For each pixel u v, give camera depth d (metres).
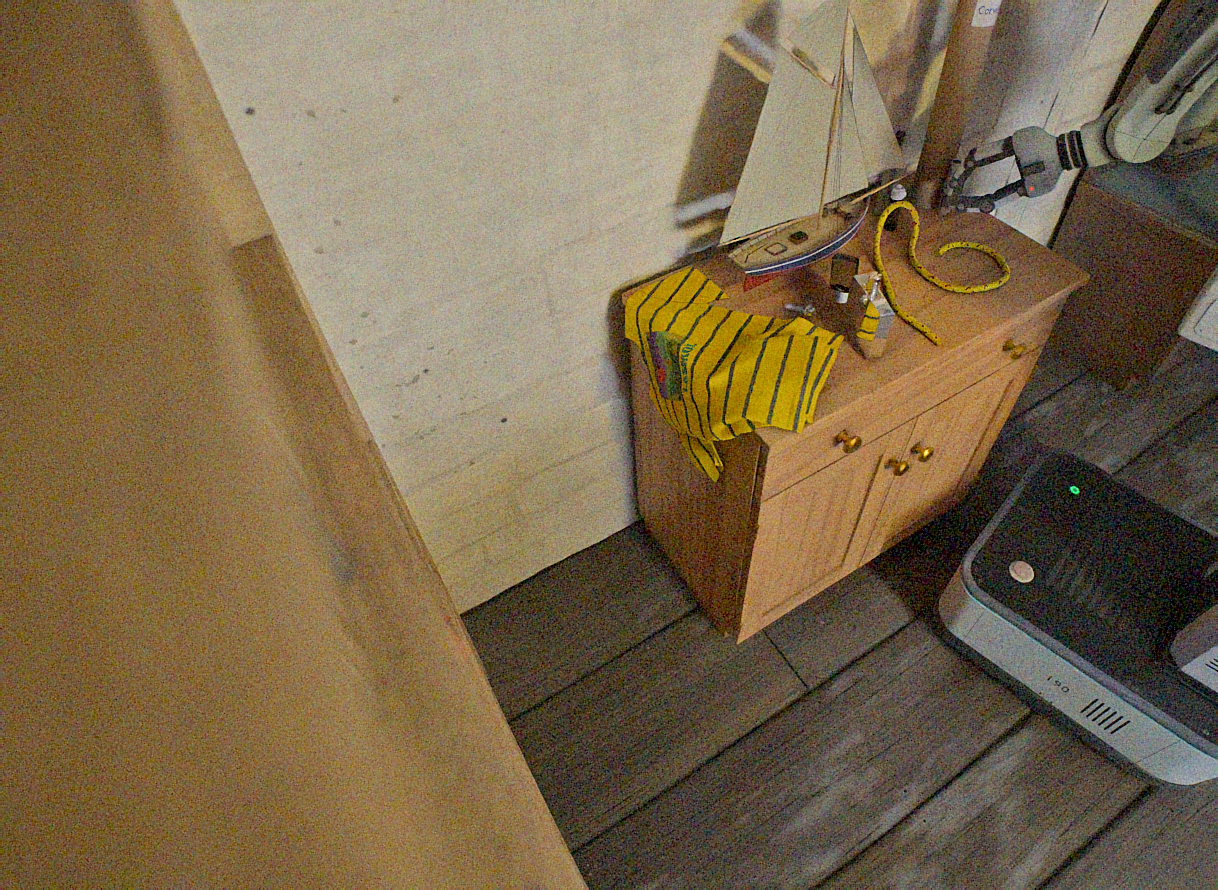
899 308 1.141
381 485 0.480
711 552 1.397
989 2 1.067
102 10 0.192
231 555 0.070
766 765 1.405
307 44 0.760
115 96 0.152
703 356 1.096
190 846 0.052
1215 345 0.785
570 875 0.594
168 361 0.090
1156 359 1.880
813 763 1.403
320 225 0.900
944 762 1.388
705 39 1.022
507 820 0.339
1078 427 1.946
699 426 1.099
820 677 1.519
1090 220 1.883
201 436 0.081
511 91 0.924
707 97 1.089
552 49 0.914
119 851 0.052
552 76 0.938
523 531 1.580
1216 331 0.775
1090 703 1.277
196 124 0.600
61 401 0.086
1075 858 1.262
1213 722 1.166
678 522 1.499
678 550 1.581
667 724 1.467
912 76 1.296
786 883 1.263
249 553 0.070
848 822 1.327
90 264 0.107
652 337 1.164
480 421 1.271
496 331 1.163
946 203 1.223
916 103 1.354
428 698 0.381
